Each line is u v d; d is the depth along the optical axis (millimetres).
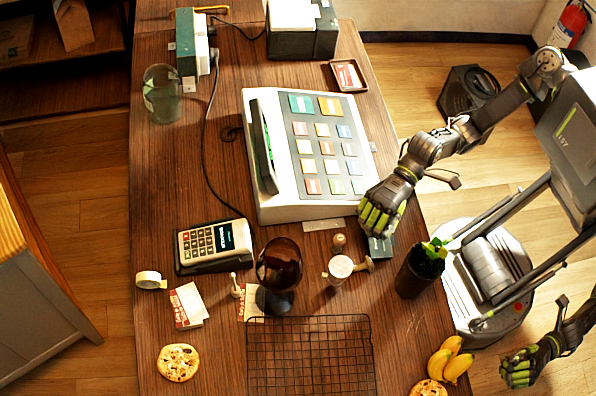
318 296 1099
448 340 1008
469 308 1790
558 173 1280
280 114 1241
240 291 1072
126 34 2053
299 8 1392
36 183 2207
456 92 2535
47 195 2180
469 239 1830
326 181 1170
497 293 1738
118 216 2159
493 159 2482
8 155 2274
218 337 1034
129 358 1843
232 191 1219
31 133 2353
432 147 1075
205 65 1353
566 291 2119
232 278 995
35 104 2375
